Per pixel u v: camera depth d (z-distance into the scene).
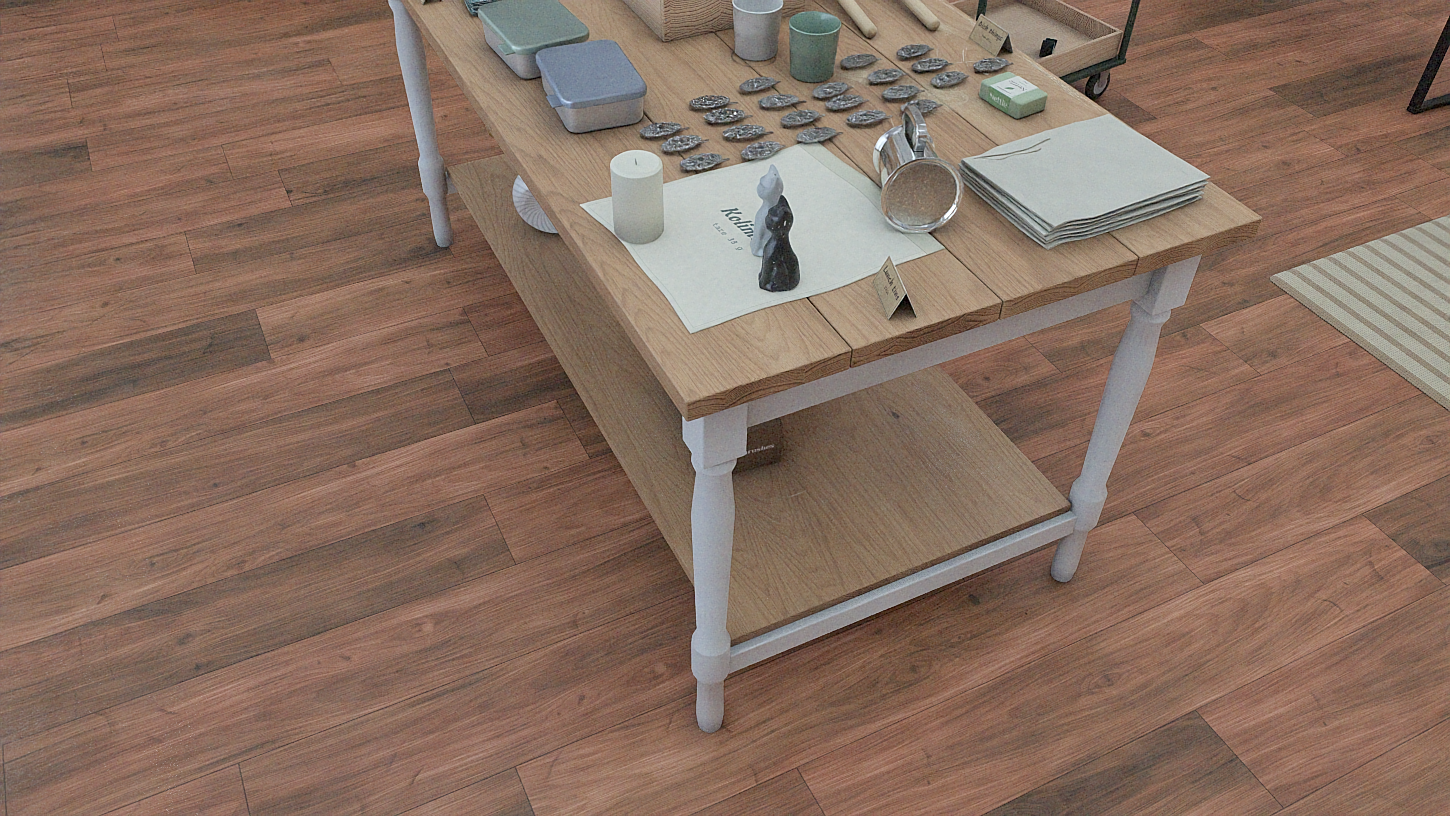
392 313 2.616
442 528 2.157
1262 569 2.111
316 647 1.961
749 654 1.764
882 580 1.830
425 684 1.911
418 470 2.263
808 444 2.045
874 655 1.964
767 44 1.827
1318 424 2.391
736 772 1.803
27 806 1.747
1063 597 2.059
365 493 2.218
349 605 2.026
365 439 2.324
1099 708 1.895
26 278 2.692
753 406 1.413
